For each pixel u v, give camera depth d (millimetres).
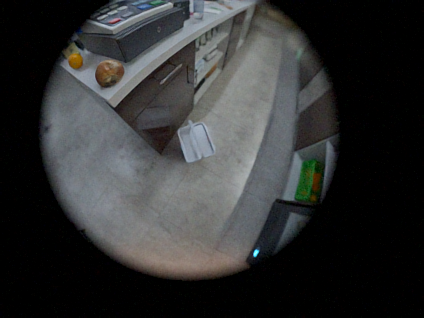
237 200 953
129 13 305
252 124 1283
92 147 1189
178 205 951
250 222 858
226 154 1144
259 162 1095
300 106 1253
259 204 922
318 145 747
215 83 1564
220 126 1278
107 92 313
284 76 1680
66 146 1192
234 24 989
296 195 802
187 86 836
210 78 1444
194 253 762
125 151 1171
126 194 984
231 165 1095
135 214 908
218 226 862
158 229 856
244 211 906
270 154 1125
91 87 330
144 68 360
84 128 1302
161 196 985
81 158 1128
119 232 824
